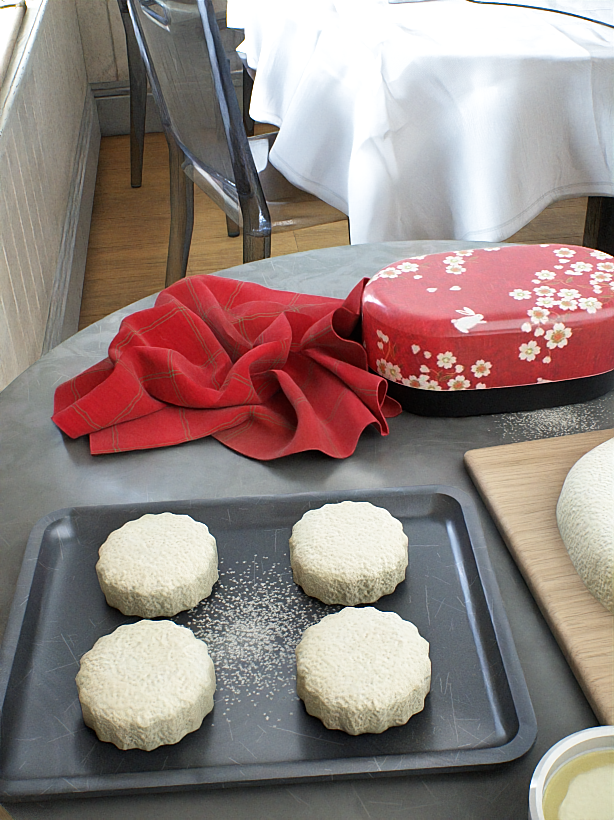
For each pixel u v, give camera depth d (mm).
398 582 515
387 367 628
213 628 502
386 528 516
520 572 524
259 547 548
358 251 835
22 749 448
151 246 2685
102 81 3294
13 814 424
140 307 772
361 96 1543
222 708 462
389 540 510
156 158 3196
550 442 596
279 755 440
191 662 450
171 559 503
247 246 2663
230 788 430
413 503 563
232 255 2624
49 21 2529
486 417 639
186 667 448
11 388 687
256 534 556
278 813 419
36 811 424
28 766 441
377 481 592
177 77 3308
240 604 514
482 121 1446
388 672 440
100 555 516
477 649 483
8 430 648
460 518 549
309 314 735
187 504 563
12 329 1690
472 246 834
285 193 2935
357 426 610
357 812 418
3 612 518
